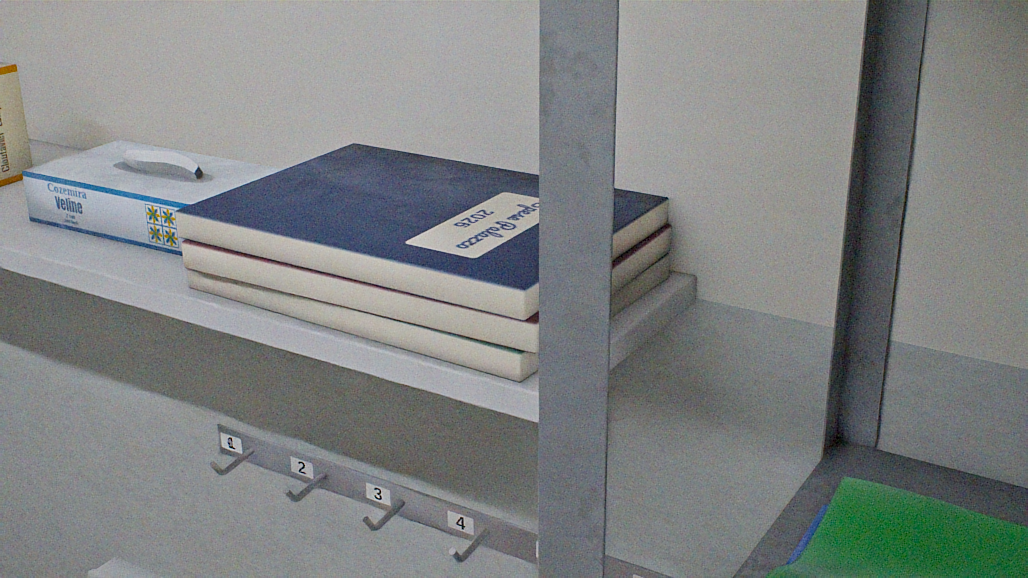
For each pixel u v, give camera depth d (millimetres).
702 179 939
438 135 1059
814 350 936
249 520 1373
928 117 834
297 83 1125
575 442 504
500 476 1150
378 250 835
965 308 863
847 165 875
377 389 1199
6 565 1693
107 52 1248
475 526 1183
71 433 1504
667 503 1057
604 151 453
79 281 999
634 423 1048
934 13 810
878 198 867
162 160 1063
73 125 1313
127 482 1475
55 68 1299
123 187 1033
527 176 989
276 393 1280
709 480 1026
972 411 885
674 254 974
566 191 467
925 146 842
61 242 1047
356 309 851
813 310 926
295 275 870
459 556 1134
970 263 851
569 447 507
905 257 874
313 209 916
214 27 1158
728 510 1026
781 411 968
